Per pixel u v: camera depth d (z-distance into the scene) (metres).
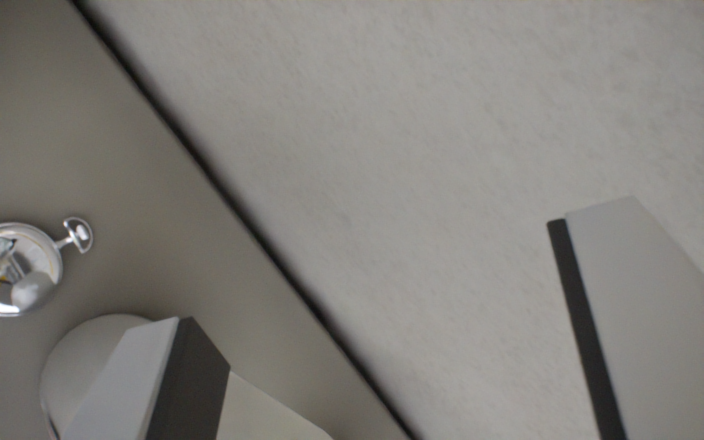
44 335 0.388
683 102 0.159
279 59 0.288
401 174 0.277
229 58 0.323
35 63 0.382
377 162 0.285
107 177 0.400
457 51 0.204
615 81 0.169
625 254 0.069
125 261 0.406
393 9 0.212
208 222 0.426
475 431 0.424
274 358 0.447
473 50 0.198
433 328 0.362
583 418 0.305
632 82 0.166
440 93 0.223
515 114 0.204
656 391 0.057
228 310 0.433
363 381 0.477
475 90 0.210
